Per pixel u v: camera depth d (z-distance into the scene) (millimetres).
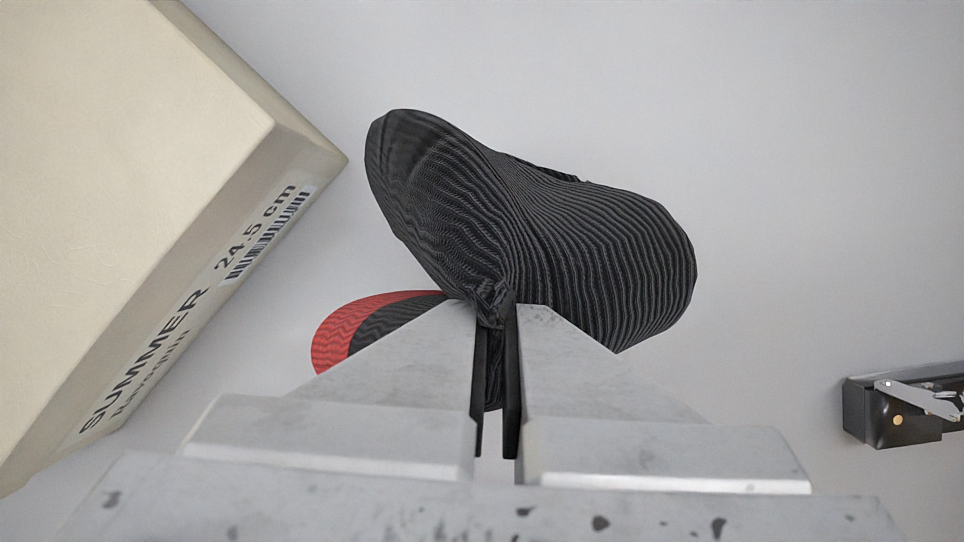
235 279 266
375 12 272
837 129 271
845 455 282
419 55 273
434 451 60
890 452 281
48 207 176
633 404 75
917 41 267
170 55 172
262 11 274
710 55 270
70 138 174
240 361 286
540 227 127
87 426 240
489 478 287
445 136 139
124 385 243
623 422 66
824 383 280
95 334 179
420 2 272
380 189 172
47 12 172
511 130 275
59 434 212
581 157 275
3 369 180
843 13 267
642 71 272
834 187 273
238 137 173
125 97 173
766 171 273
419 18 272
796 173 273
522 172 163
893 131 270
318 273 282
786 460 60
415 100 275
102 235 176
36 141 175
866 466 282
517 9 271
